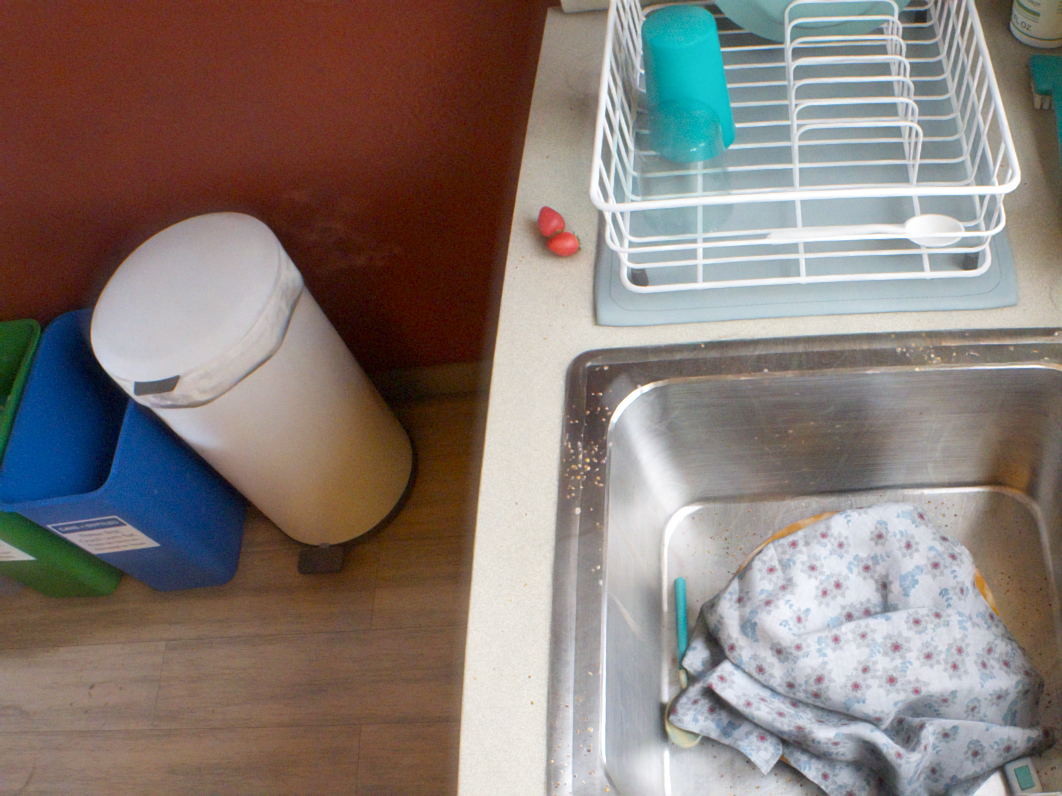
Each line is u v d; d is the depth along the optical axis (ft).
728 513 2.949
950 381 2.487
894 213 2.634
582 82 2.896
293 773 5.067
